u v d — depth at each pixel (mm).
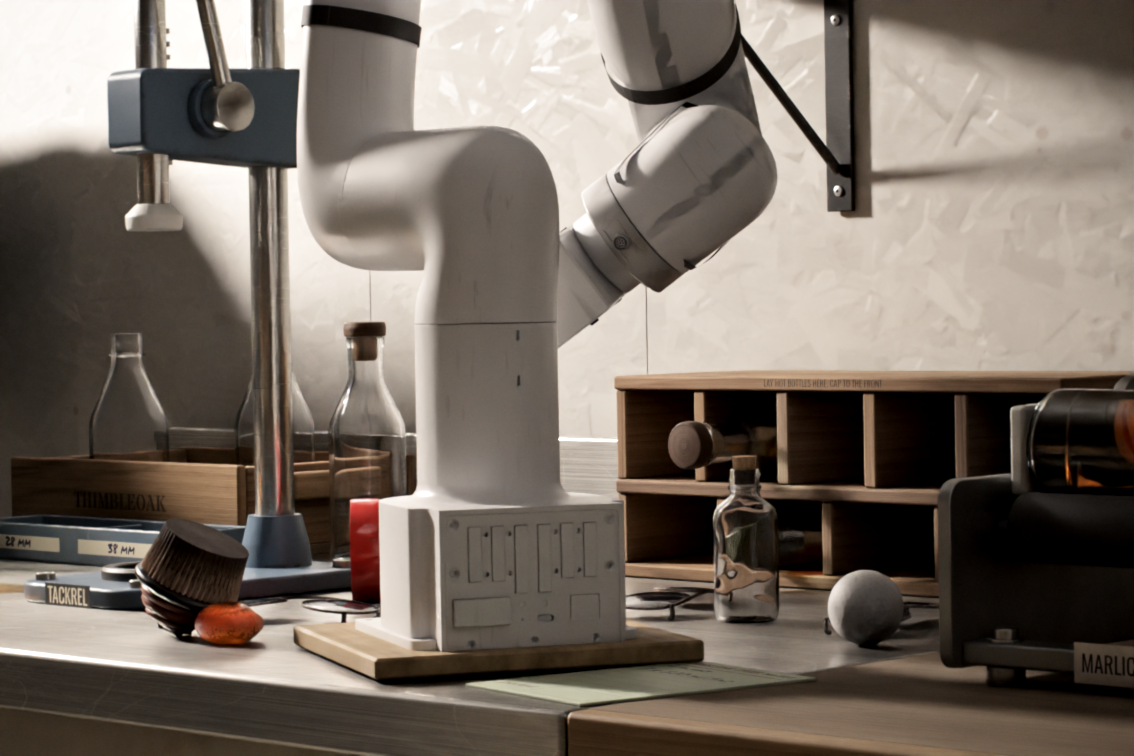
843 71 2215
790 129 2260
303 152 1742
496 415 1654
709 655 1682
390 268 1730
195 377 2754
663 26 1753
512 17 2459
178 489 2410
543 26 2435
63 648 1776
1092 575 1621
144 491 2440
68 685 1738
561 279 1783
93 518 2453
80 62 2858
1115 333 2067
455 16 2505
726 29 1781
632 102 1862
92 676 1722
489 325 1653
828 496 2033
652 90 1775
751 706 1468
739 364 2302
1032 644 1516
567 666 1614
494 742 1497
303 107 1745
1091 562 1512
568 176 2421
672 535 2199
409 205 1675
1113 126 2063
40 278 2912
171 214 2064
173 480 2414
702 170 1780
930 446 2049
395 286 2565
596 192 1812
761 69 2153
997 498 1559
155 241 2788
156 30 2066
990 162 2135
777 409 2065
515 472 1658
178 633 1825
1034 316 2113
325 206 1725
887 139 2197
